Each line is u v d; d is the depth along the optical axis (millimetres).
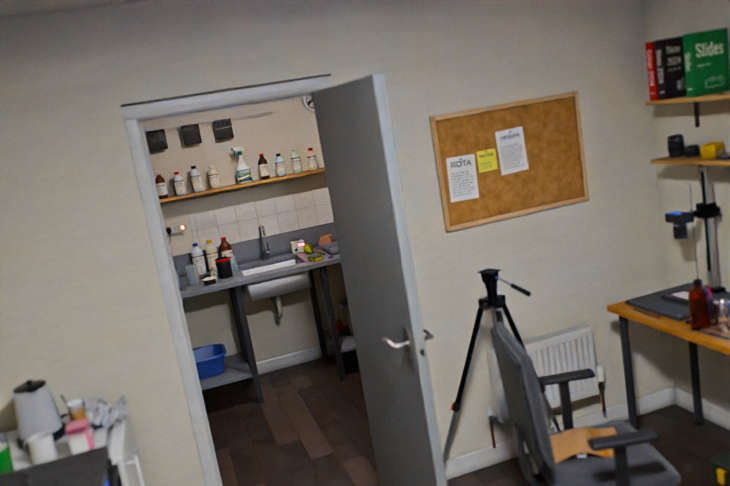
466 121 3216
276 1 2900
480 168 3267
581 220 3492
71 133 2727
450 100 3194
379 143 2350
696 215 3160
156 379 2950
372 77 2280
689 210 3164
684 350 3672
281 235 5254
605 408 3688
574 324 3560
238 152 5005
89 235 2795
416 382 2520
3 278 2719
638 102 3505
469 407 3434
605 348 3638
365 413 4345
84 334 2838
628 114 3496
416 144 3171
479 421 3462
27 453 2427
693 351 3480
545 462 2393
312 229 5321
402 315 2506
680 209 3480
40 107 2681
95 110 2742
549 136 3358
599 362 3638
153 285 2896
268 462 3923
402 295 2460
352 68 3035
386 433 3040
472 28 3182
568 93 3351
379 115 2298
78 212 2771
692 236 3440
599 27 3382
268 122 5137
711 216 3167
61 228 2760
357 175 2648
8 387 2776
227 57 2869
